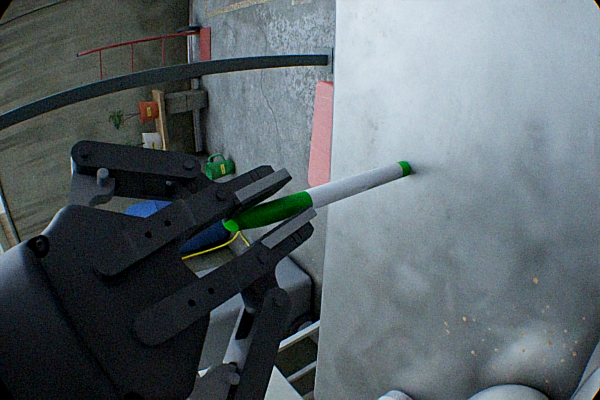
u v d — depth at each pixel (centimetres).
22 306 5.2
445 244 21.6
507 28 13.1
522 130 14.6
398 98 21.8
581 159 11.7
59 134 228.1
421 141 21.2
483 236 18.7
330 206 32.2
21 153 205.1
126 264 9.2
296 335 155.3
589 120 10.6
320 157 79.3
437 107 19.3
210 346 156.2
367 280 30.3
